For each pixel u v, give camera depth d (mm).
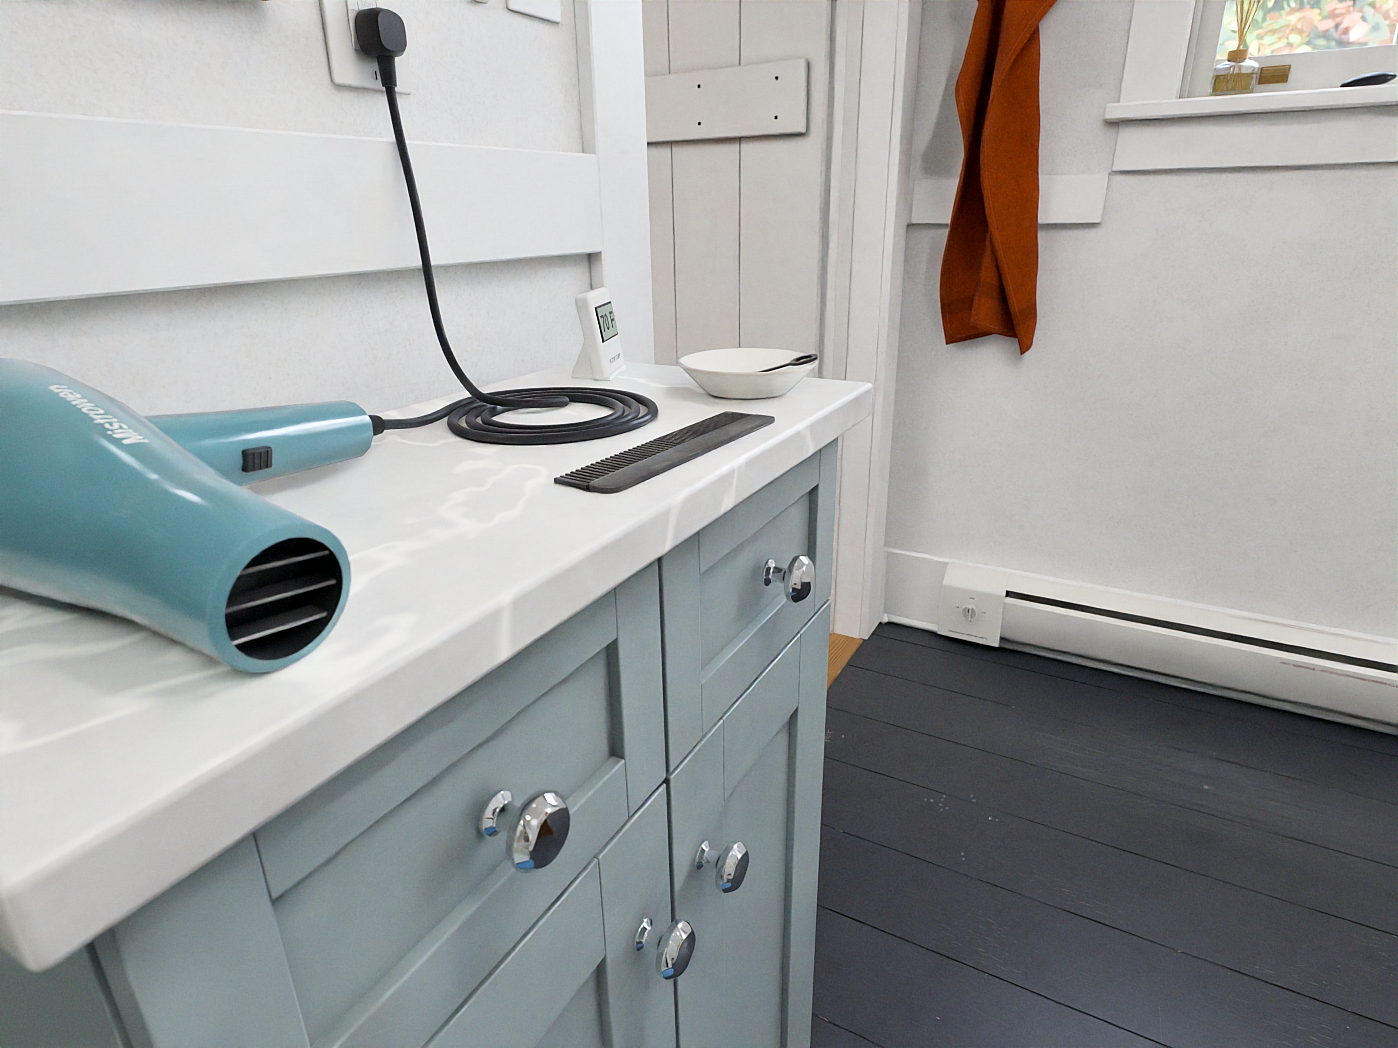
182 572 234
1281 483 1573
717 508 448
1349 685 1555
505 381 690
